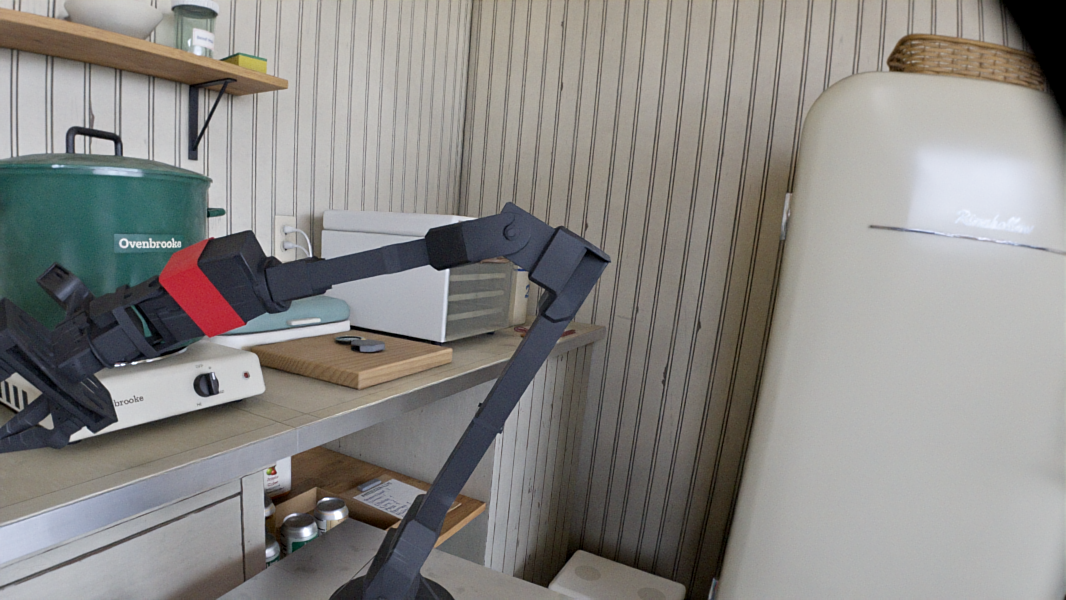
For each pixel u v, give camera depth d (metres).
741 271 1.686
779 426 1.098
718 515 1.838
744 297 1.694
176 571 0.671
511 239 0.387
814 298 1.028
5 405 0.683
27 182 0.609
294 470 1.530
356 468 1.570
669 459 1.896
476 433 0.452
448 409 1.439
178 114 1.169
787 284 1.062
